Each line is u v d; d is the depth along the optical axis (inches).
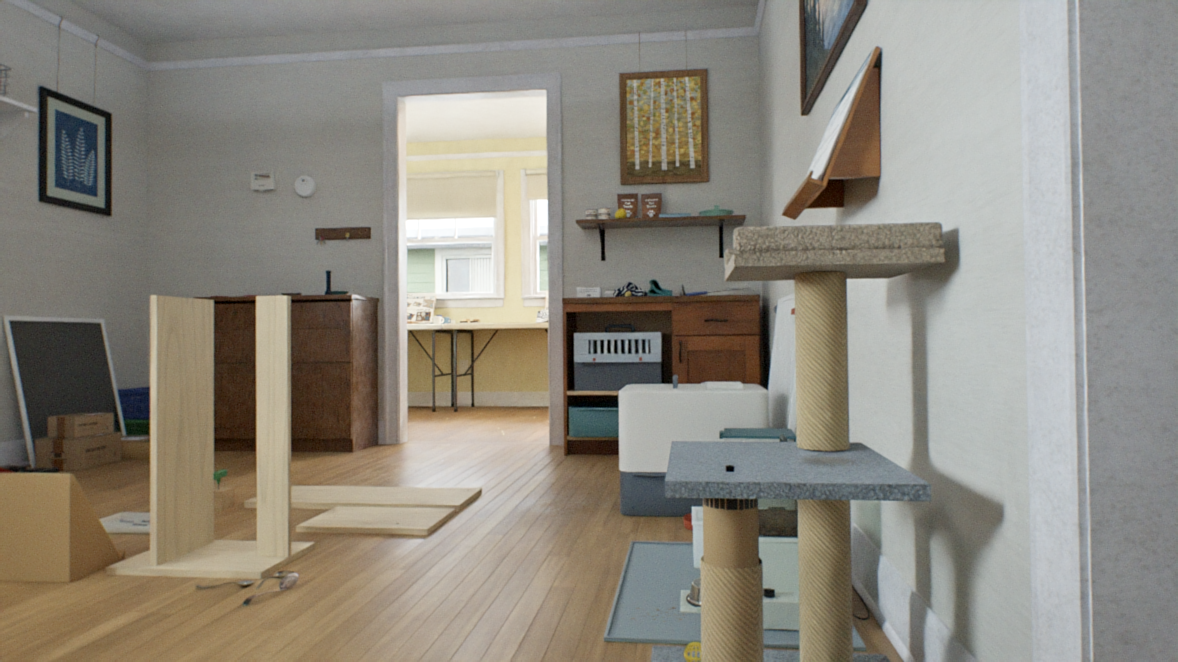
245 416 163.07
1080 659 30.89
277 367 81.10
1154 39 30.79
